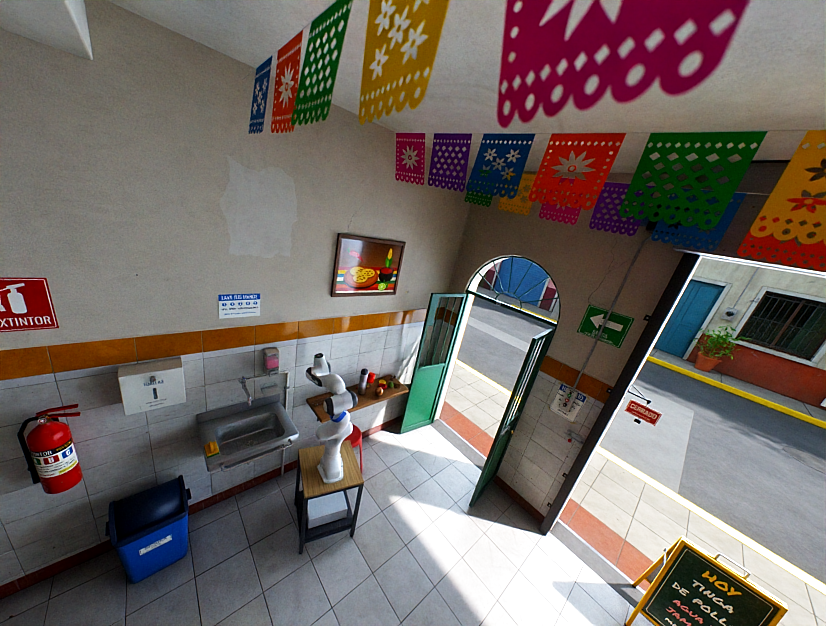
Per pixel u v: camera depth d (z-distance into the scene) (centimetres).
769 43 69.7
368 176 206.4
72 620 157.1
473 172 137.7
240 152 153.5
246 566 193.7
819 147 112.7
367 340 267.7
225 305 177.3
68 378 142.9
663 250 184.3
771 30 66.1
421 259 274.2
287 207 179.2
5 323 123.4
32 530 157.0
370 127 193.8
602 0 67.1
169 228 146.6
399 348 302.7
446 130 181.0
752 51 73.1
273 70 142.8
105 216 130.6
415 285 282.6
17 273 120.5
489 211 274.5
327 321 230.4
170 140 134.8
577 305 224.8
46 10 77.8
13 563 157.2
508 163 126.2
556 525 265.3
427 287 295.6
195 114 136.9
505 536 246.6
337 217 203.0
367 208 215.8
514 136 123.7
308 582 191.9
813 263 112.9
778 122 101.5
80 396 148.6
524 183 200.5
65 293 131.7
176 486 179.7
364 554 213.6
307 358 231.6
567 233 225.4
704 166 84.9
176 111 132.5
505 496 284.6
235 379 199.2
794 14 61.2
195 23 113.2
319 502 218.9
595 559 242.5
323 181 187.3
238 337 189.4
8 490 144.3
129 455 174.1
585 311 221.0
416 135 164.1
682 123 115.2
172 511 173.0
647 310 193.1
